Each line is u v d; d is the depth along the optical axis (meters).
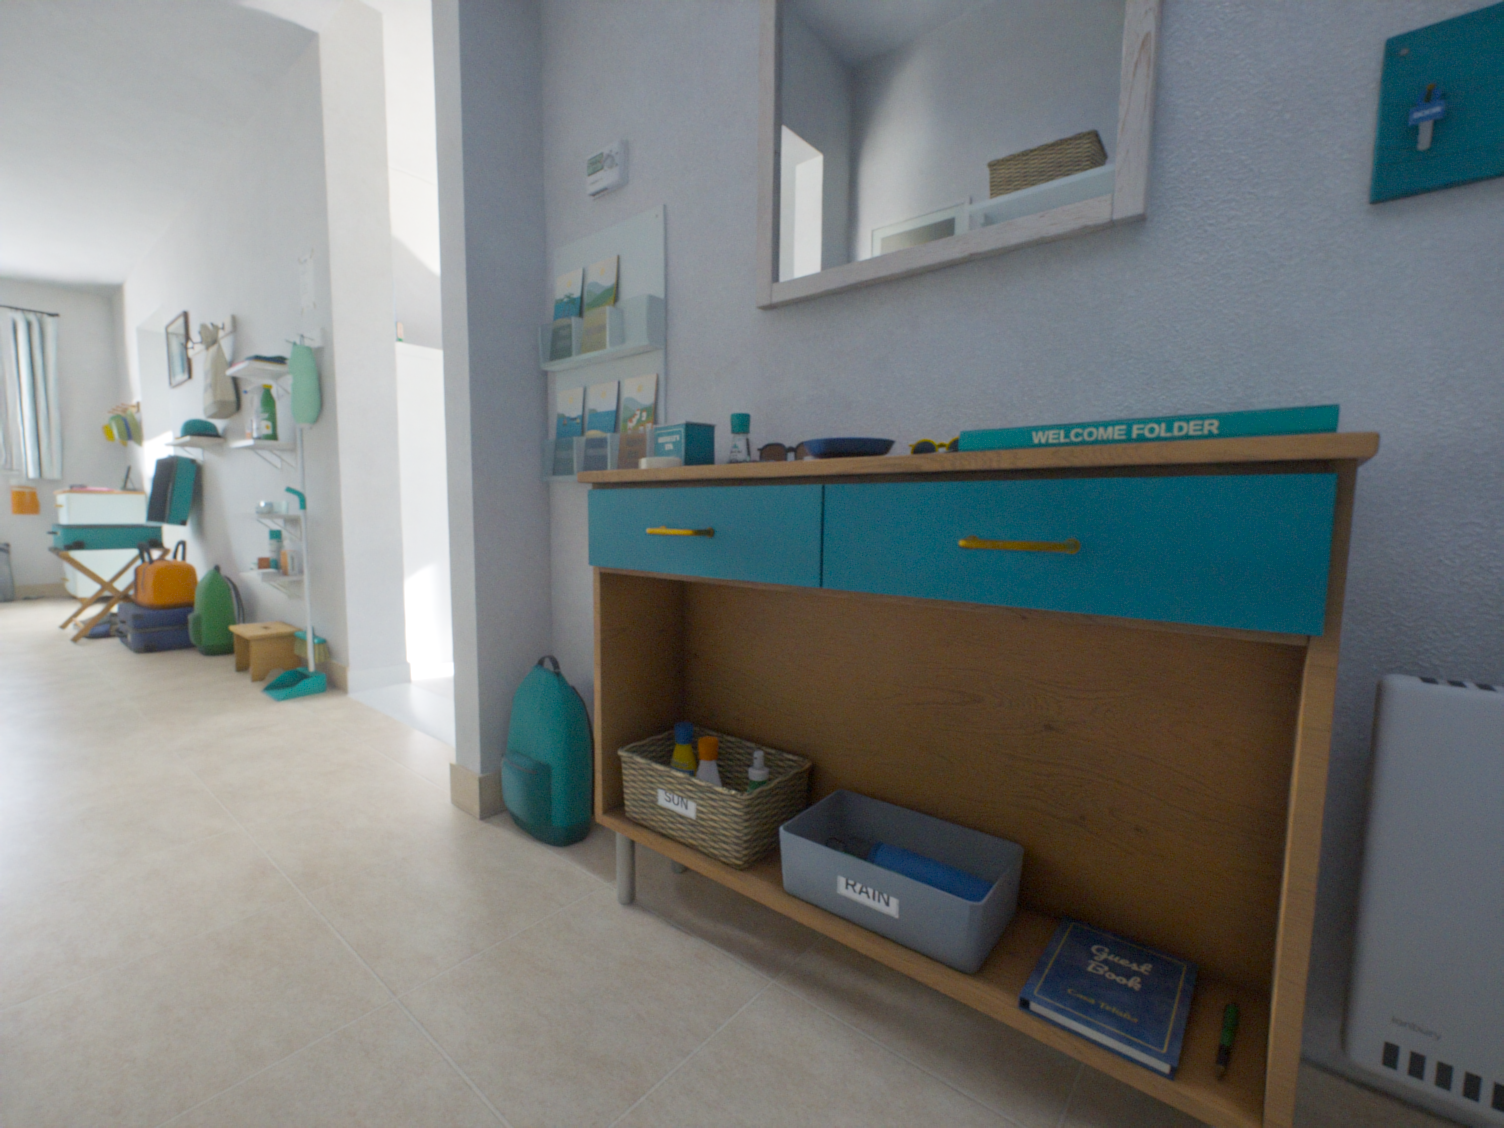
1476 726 0.619
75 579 4.871
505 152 1.531
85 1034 0.937
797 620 1.183
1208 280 0.788
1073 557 0.666
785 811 1.113
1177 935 0.835
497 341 1.548
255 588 3.422
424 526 3.072
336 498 2.619
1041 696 0.922
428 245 3.899
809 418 1.164
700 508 0.994
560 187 1.572
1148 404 0.835
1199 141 0.784
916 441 1.038
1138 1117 0.821
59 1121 0.805
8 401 5.152
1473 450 0.660
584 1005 0.999
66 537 3.544
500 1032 0.947
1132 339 0.842
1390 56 0.669
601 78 1.453
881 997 1.020
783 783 1.099
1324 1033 0.765
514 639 1.636
